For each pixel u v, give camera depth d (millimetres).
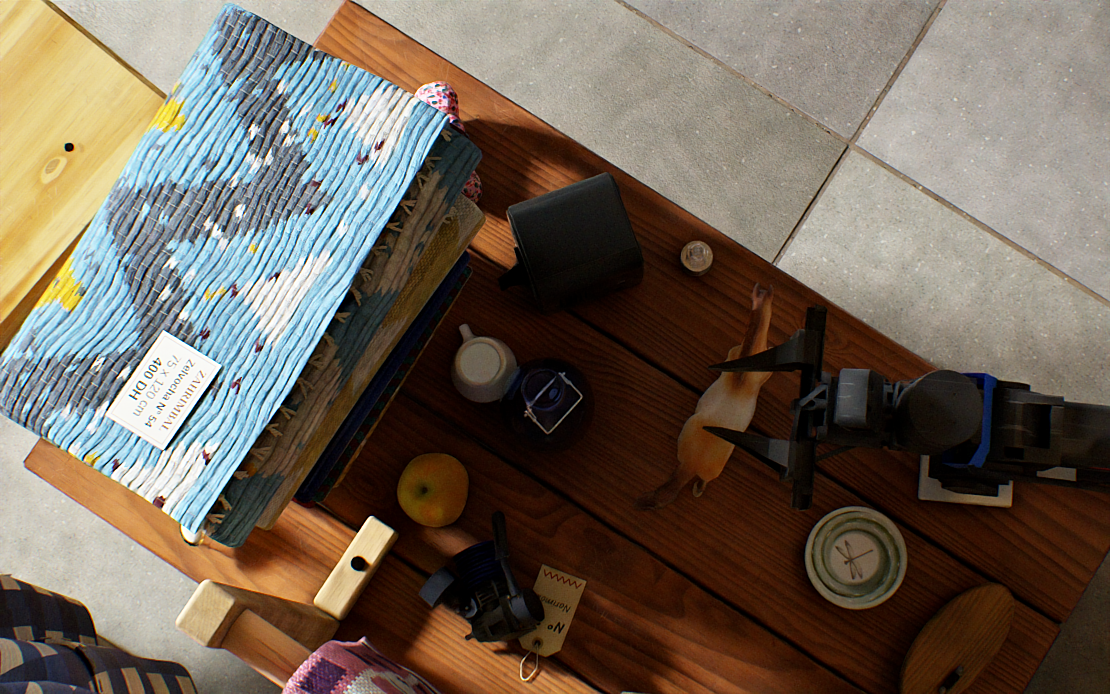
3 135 2164
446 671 2103
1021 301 2687
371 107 1796
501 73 2748
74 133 2164
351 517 2131
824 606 2109
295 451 1779
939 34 2750
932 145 2724
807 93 2739
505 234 2180
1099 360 2673
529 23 2759
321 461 1922
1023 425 1853
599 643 2105
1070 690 2602
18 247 2143
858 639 2103
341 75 1801
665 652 2103
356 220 1777
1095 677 2604
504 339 2160
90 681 1809
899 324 2684
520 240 2058
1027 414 1856
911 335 2682
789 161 2722
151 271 1772
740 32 2754
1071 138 2723
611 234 2057
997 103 2732
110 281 1770
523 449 2140
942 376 1799
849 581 2104
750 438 1857
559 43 2754
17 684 1532
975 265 2696
